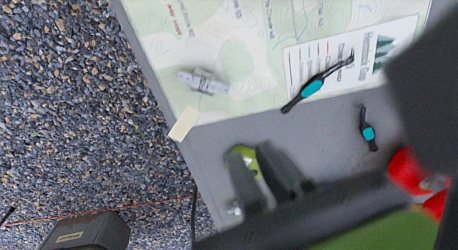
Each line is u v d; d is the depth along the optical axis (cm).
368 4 25.8
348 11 26.2
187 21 26.6
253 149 38.6
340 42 28.2
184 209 175.9
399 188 9.9
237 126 36.0
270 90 32.1
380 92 32.6
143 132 130.7
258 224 10.0
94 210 177.0
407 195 9.6
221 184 44.4
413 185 35.8
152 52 28.8
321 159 40.6
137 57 29.4
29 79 109.7
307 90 31.2
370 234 8.7
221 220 52.0
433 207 30.0
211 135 37.1
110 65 106.7
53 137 131.8
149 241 204.6
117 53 103.9
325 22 26.8
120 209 175.5
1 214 178.2
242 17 26.4
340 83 31.6
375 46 28.6
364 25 27.1
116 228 173.1
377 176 10.6
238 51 28.8
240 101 33.1
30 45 101.5
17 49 101.8
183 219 184.8
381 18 26.6
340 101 33.5
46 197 165.9
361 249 8.3
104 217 169.9
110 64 106.4
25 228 190.5
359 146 38.8
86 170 150.0
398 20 26.8
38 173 149.9
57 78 110.1
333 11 26.1
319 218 9.6
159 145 137.1
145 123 127.4
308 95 31.7
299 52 28.9
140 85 112.6
